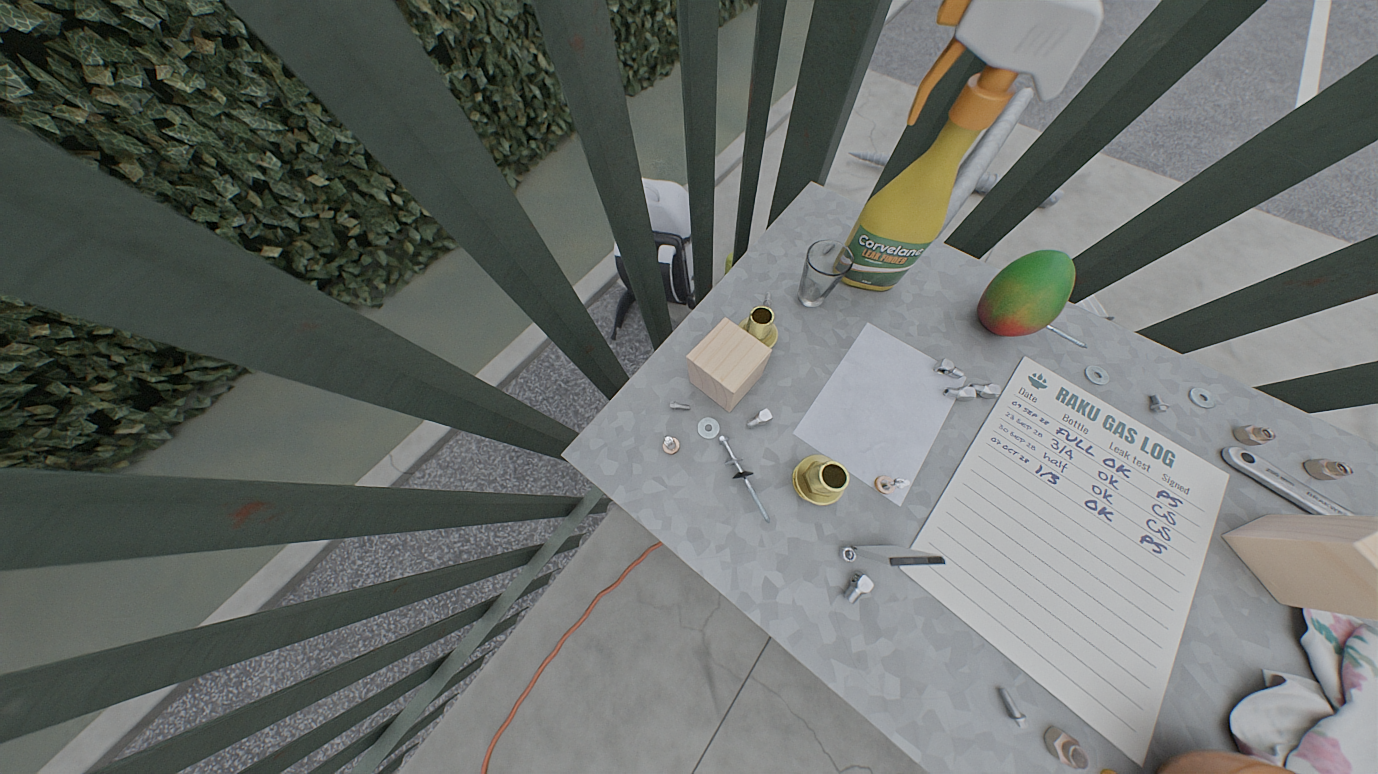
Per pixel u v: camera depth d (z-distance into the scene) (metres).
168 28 0.913
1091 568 0.265
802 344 0.346
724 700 0.961
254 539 0.248
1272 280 0.339
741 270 0.383
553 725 0.945
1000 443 0.303
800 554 0.273
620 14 1.706
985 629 0.250
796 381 0.330
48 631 1.031
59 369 0.998
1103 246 0.402
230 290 0.174
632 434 0.312
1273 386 0.404
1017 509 0.282
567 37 0.232
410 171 0.201
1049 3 0.166
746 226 0.671
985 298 0.325
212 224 1.155
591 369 0.510
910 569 0.266
